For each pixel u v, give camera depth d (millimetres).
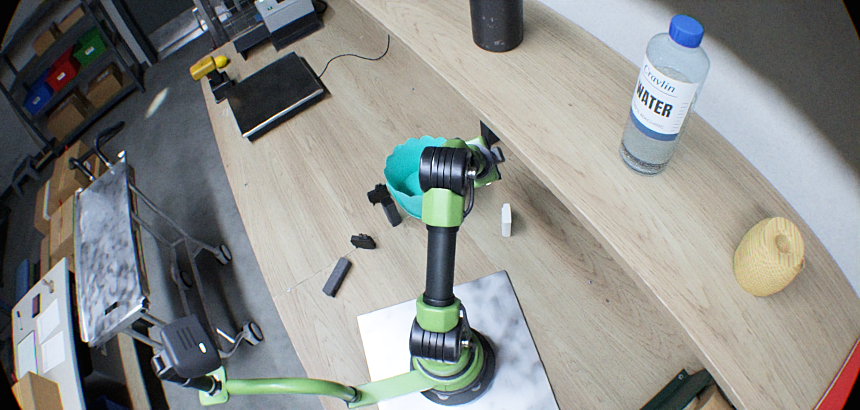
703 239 410
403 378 730
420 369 712
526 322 906
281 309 1003
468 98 569
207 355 480
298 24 1590
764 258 319
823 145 333
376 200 1116
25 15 2149
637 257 414
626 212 444
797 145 376
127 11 3030
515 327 893
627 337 847
